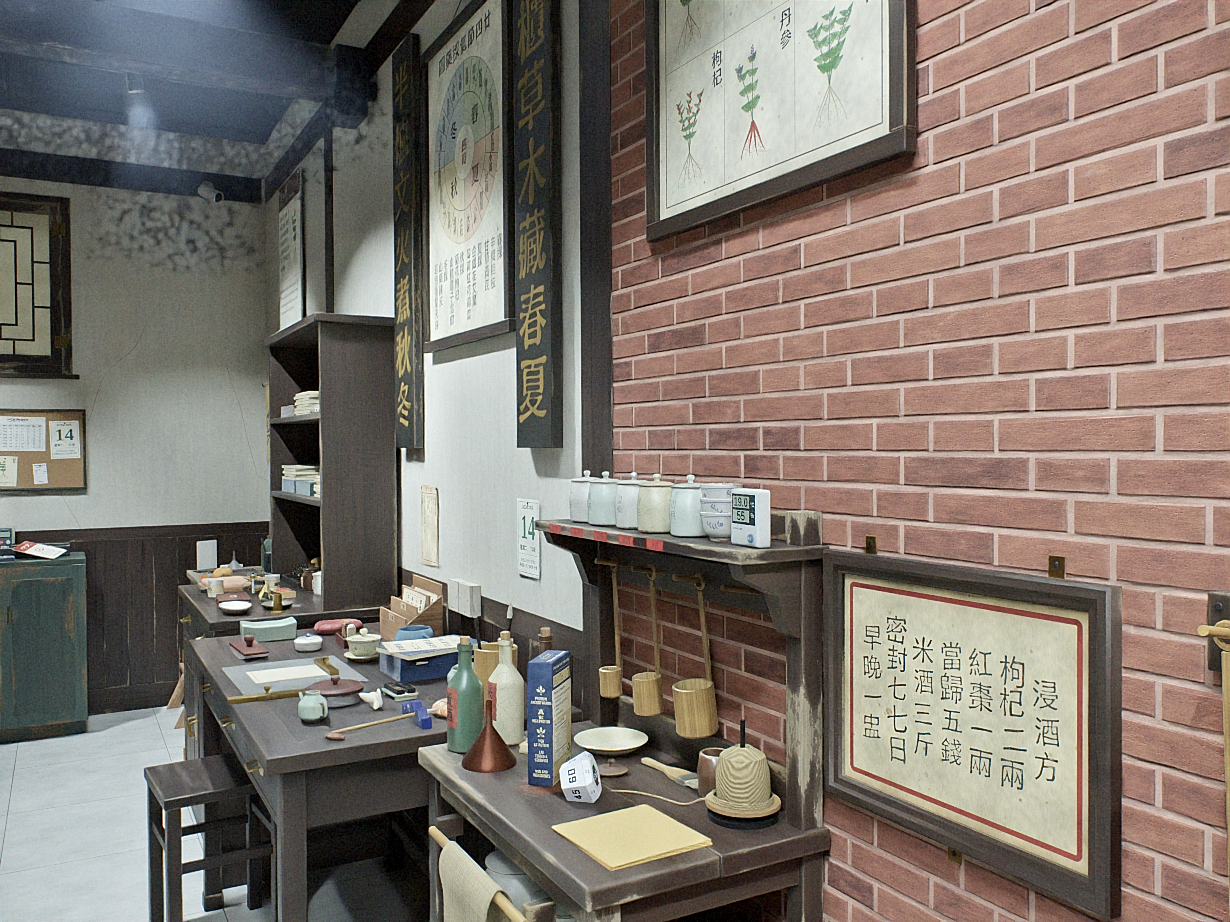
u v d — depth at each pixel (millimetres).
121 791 3965
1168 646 1031
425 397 3119
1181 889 1021
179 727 4845
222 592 3562
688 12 1772
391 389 3319
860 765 1421
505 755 1771
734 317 1686
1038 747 1160
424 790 2025
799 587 1467
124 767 4263
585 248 2152
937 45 1290
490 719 1787
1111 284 1084
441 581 3008
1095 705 1084
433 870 1874
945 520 1290
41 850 3388
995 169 1213
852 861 1449
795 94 1518
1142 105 1048
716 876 1381
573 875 1326
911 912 1349
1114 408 1082
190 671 3608
